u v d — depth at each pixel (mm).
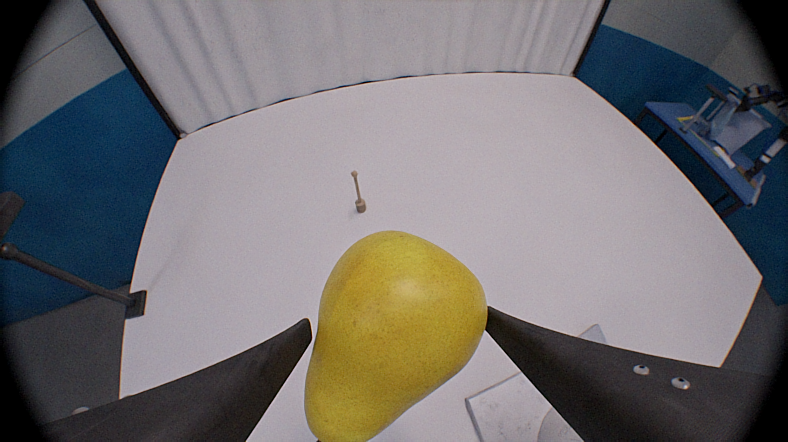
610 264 417
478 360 337
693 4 664
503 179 539
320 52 653
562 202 506
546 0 631
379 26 634
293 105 725
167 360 310
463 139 616
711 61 1145
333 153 584
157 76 482
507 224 472
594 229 465
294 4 502
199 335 343
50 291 886
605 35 849
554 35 770
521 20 698
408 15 630
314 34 599
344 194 512
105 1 264
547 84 870
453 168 555
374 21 617
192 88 577
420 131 631
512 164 569
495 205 498
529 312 375
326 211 488
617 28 814
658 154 657
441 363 64
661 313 347
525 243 448
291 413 291
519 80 862
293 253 437
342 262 83
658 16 747
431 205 496
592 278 403
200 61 524
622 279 397
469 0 608
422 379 64
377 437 278
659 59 1047
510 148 603
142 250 431
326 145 601
